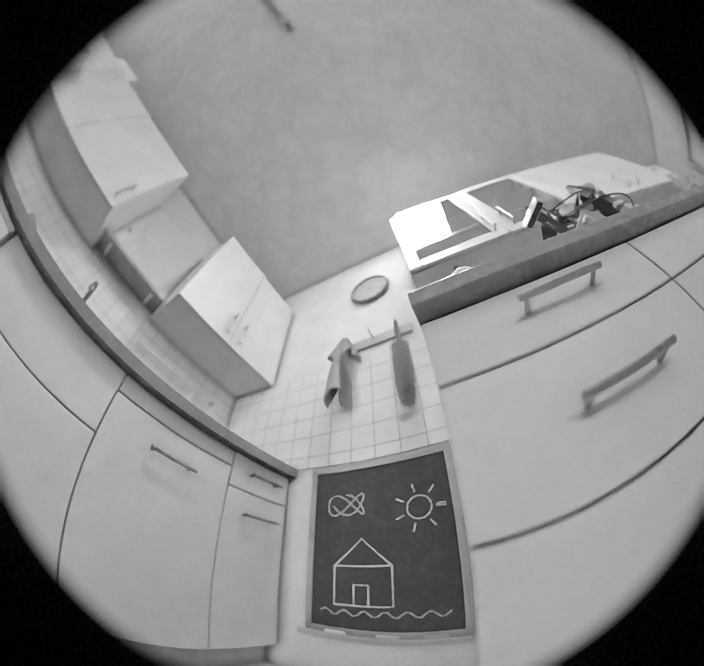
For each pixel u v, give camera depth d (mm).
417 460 794
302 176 1646
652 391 150
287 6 700
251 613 425
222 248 1433
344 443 981
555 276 336
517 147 1407
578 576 88
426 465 766
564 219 520
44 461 203
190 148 1393
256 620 415
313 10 753
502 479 201
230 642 281
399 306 1458
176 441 589
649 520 74
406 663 264
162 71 869
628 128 935
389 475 799
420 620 380
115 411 447
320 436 1060
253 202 1751
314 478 907
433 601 418
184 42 737
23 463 143
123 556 257
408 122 1383
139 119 833
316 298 2030
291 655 343
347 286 1925
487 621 99
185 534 453
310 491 886
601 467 147
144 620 158
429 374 1031
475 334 347
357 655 324
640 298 222
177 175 1155
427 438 838
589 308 266
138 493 403
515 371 276
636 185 627
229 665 213
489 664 56
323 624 441
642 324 199
